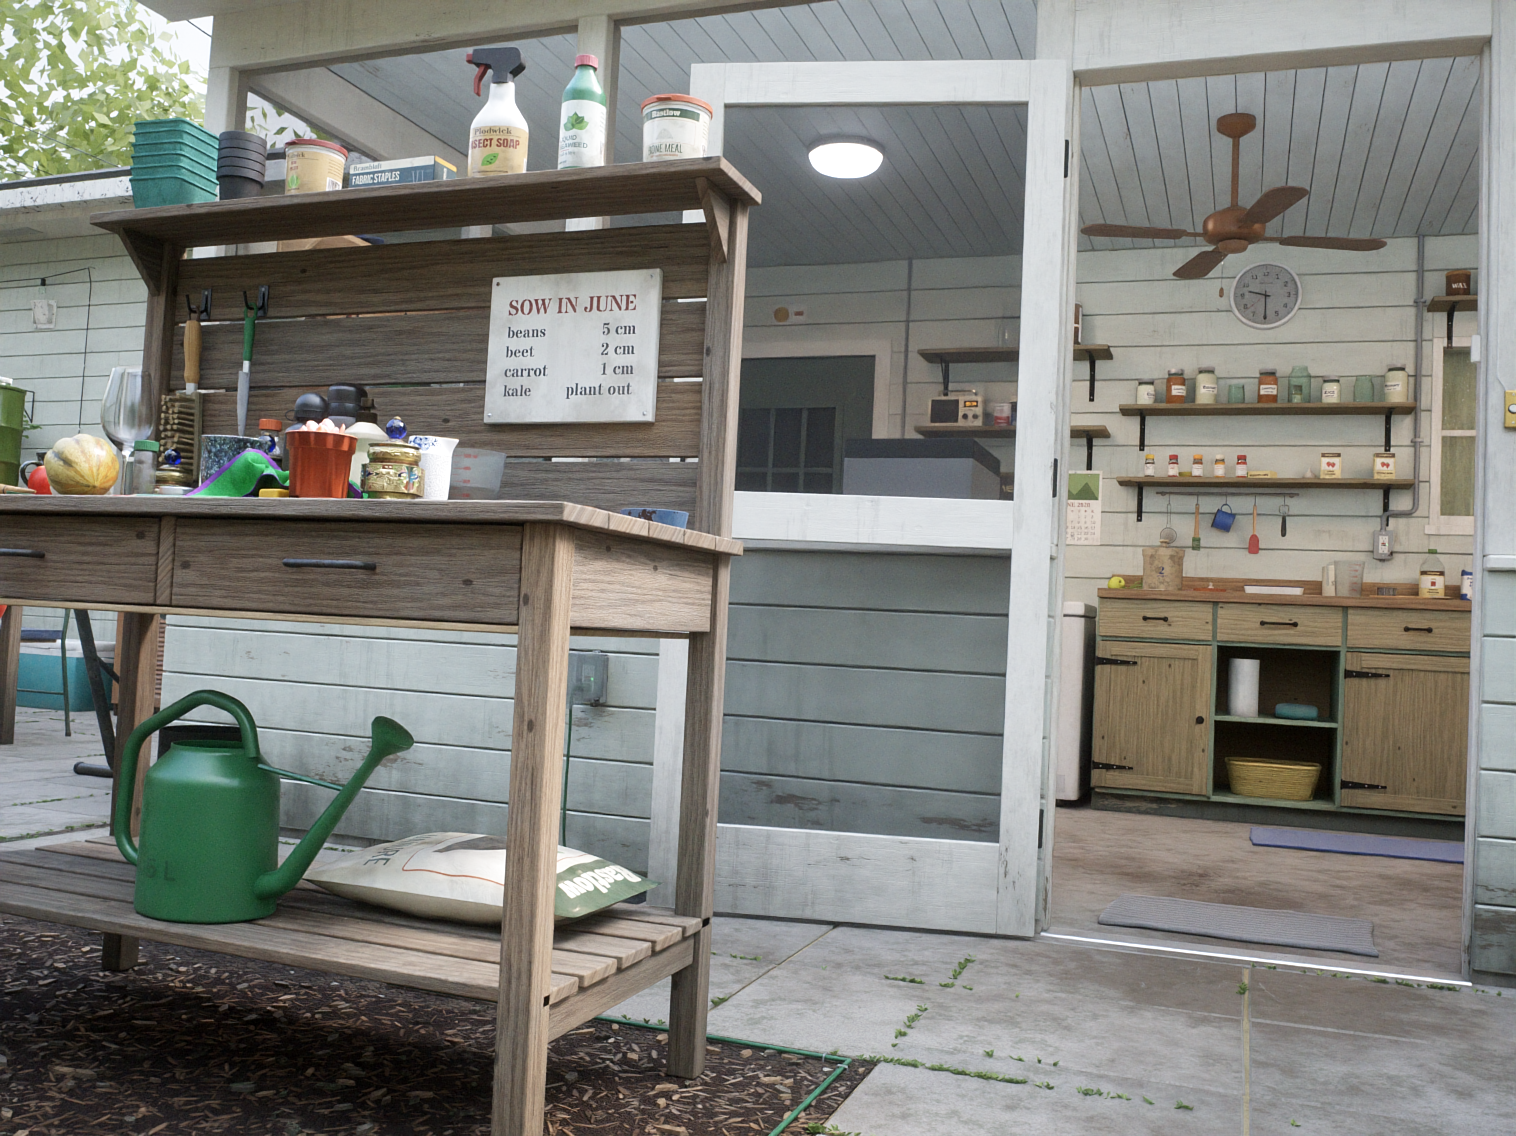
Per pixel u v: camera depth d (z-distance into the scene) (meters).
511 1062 1.489
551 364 2.108
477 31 3.725
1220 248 4.490
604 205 2.073
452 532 1.562
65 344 8.299
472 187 2.023
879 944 2.868
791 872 3.041
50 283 8.379
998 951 2.852
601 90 2.041
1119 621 5.374
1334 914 3.425
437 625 1.563
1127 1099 1.939
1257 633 5.187
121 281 8.164
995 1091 1.953
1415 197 5.157
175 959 2.443
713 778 1.979
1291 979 2.715
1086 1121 1.845
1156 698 5.310
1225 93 4.300
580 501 2.093
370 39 3.851
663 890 3.083
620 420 2.059
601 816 3.436
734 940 2.836
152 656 2.389
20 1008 2.094
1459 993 2.652
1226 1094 1.983
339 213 2.178
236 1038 2.017
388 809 3.665
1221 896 3.614
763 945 2.804
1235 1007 2.480
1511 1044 2.299
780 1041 2.152
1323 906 3.530
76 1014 2.083
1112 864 4.072
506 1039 1.493
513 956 1.496
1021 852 2.968
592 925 1.870
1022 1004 2.438
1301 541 5.701
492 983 1.544
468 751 3.586
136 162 2.301
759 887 3.050
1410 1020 2.434
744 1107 1.845
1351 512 5.638
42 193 7.769
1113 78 3.151
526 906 1.494
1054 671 3.089
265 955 1.646
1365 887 3.853
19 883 1.938
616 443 2.077
